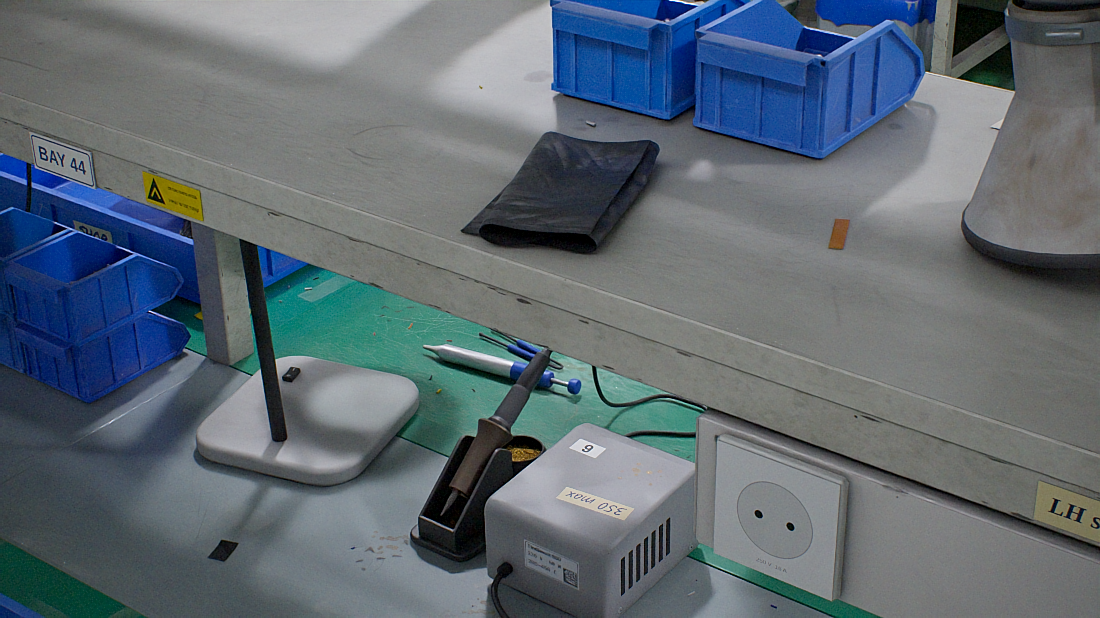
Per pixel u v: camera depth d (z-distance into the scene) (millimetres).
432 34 1451
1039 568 934
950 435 938
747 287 1053
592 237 1085
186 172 1248
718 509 1046
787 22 1322
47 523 1735
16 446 1859
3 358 2003
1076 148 1018
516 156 1229
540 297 1083
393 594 1627
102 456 1839
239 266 1964
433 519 1697
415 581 1644
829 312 1024
